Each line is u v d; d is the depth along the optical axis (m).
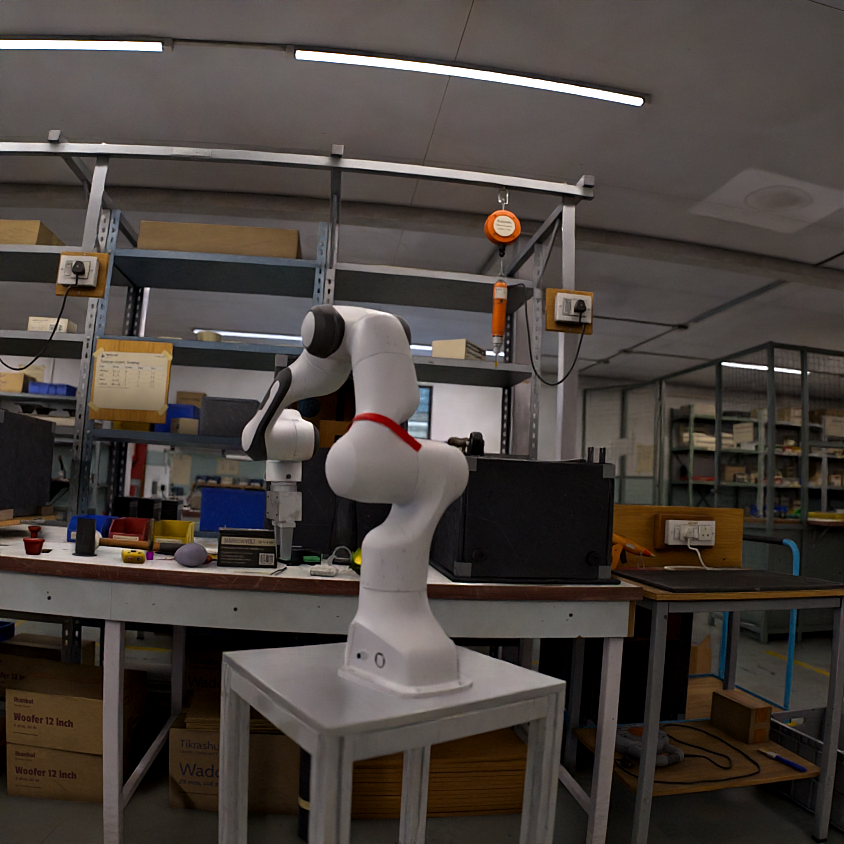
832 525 4.249
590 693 2.294
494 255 3.534
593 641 2.313
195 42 1.793
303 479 1.941
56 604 1.448
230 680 1.066
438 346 2.711
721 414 5.206
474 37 1.759
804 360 4.573
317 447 1.565
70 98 2.091
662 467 6.145
